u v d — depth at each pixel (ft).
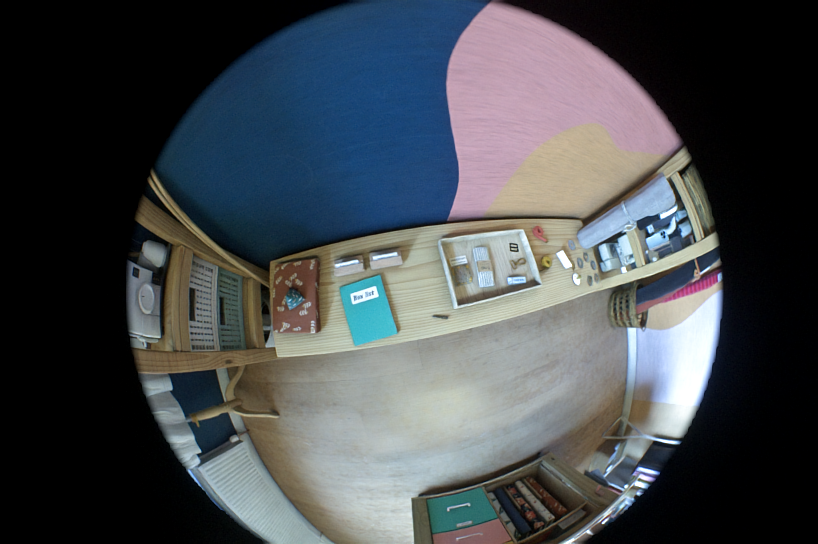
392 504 2.556
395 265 1.928
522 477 2.549
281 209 1.212
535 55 0.266
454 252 1.982
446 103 0.702
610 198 1.678
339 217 1.614
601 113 0.479
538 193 1.703
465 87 0.588
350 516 2.277
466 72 0.486
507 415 3.195
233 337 1.370
